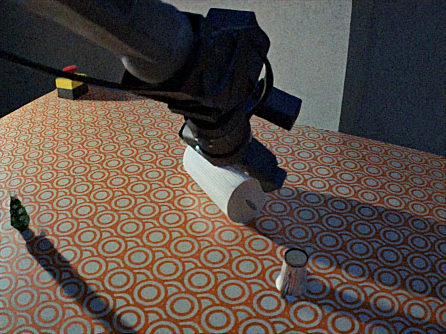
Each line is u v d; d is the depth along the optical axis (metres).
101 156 0.767
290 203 0.643
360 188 0.684
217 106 0.307
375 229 0.584
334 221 0.602
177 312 0.448
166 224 0.591
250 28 0.309
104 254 0.528
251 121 0.921
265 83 0.419
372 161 0.770
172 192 0.664
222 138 0.365
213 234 0.573
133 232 0.572
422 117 1.612
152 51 0.240
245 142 0.410
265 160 0.448
